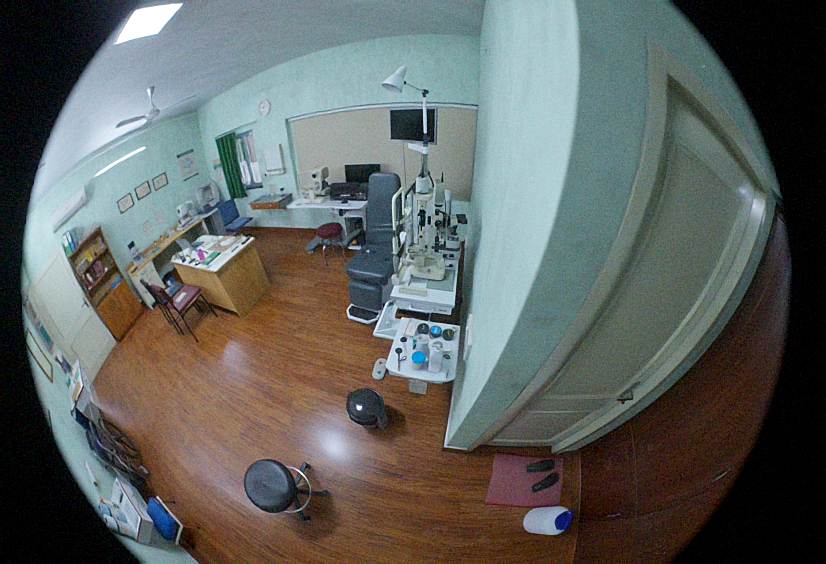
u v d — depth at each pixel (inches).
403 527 38.23
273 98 100.11
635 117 7.40
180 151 105.58
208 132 117.26
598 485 29.70
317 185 109.85
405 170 121.40
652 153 8.13
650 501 11.47
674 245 12.72
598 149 9.98
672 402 19.77
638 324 19.53
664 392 22.97
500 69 30.34
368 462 53.42
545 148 14.71
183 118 94.83
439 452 55.73
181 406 55.74
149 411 47.87
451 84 84.92
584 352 24.70
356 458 54.18
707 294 12.78
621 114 7.82
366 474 50.51
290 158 125.65
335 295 108.57
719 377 9.61
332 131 113.61
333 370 77.71
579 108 8.89
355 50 79.24
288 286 114.02
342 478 49.01
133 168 68.71
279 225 161.58
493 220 40.32
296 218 154.24
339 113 106.13
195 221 128.35
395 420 64.08
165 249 115.07
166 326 86.54
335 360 81.04
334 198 117.15
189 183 124.77
